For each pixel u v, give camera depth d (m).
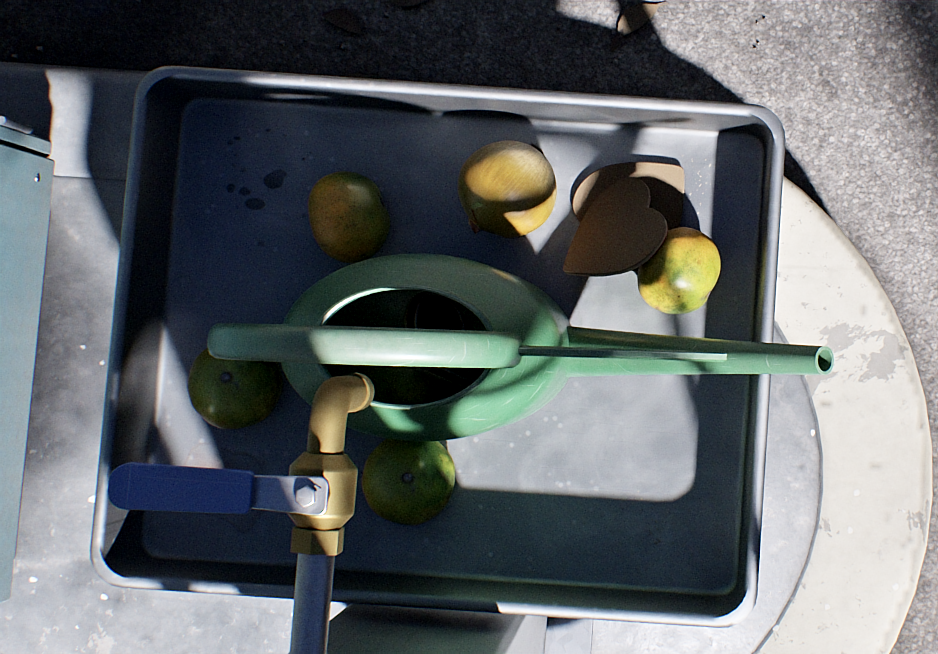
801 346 1.043
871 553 1.576
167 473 0.770
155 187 1.256
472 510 1.282
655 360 1.144
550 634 1.562
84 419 1.587
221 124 1.310
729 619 1.187
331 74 1.769
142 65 1.770
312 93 1.252
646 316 1.296
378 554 1.279
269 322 1.295
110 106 1.614
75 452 1.584
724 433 1.287
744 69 1.769
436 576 1.274
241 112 1.311
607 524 1.281
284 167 1.307
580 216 1.294
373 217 1.238
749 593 1.189
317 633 0.799
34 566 1.574
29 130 1.465
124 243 1.212
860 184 1.758
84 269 1.600
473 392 1.089
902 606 1.575
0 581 1.475
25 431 1.509
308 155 1.307
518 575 1.278
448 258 1.142
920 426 1.590
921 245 1.752
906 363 1.595
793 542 1.576
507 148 1.235
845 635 1.569
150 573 1.201
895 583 1.573
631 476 1.284
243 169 1.306
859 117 1.764
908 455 1.584
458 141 1.308
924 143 1.762
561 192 1.305
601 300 1.297
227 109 1.311
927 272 1.749
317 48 1.771
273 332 1.014
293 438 1.287
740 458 1.285
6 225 1.435
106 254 1.601
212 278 1.299
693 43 1.772
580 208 1.295
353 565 1.278
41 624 1.569
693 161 1.307
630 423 1.288
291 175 1.306
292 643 0.800
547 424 1.288
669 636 1.568
